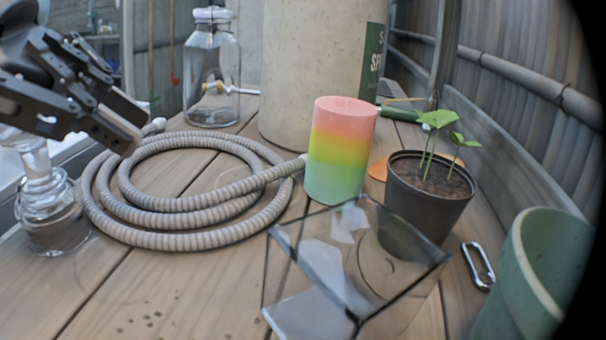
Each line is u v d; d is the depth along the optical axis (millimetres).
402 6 2175
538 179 218
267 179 316
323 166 309
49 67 153
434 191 222
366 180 376
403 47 2120
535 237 139
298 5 353
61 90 160
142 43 2213
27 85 130
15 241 225
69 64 183
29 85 132
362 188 332
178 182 351
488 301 131
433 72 602
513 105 559
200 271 233
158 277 222
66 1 3623
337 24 349
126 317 183
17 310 159
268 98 438
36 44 148
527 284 88
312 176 325
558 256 130
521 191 249
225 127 511
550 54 383
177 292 211
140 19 2093
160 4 2302
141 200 290
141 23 2119
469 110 434
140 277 220
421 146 488
